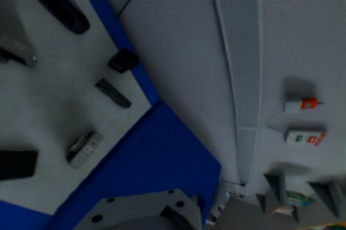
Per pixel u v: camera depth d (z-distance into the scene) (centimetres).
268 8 23.7
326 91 28.8
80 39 26.6
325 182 53.8
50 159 22.2
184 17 34.4
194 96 58.6
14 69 16.9
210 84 49.3
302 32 23.5
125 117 40.7
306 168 54.1
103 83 29.3
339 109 29.6
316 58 25.3
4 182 15.7
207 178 64.2
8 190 16.0
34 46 19.1
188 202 7.2
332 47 22.1
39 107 20.7
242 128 52.1
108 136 35.2
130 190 35.9
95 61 30.6
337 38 20.6
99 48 31.2
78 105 27.6
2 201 15.3
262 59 29.7
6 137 16.4
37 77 20.1
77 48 26.3
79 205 25.4
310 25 21.8
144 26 42.5
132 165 39.0
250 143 56.6
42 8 19.1
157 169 45.2
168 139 53.0
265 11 24.4
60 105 24.1
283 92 36.1
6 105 16.3
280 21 24.3
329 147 39.6
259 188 99.7
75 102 26.9
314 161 48.3
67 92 25.2
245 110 44.9
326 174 49.7
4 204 15.5
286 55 28.7
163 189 44.4
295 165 56.8
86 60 28.5
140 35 46.3
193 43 39.8
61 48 23.2
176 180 49.9
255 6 22.3
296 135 41.6
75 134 27.1
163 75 57.8
